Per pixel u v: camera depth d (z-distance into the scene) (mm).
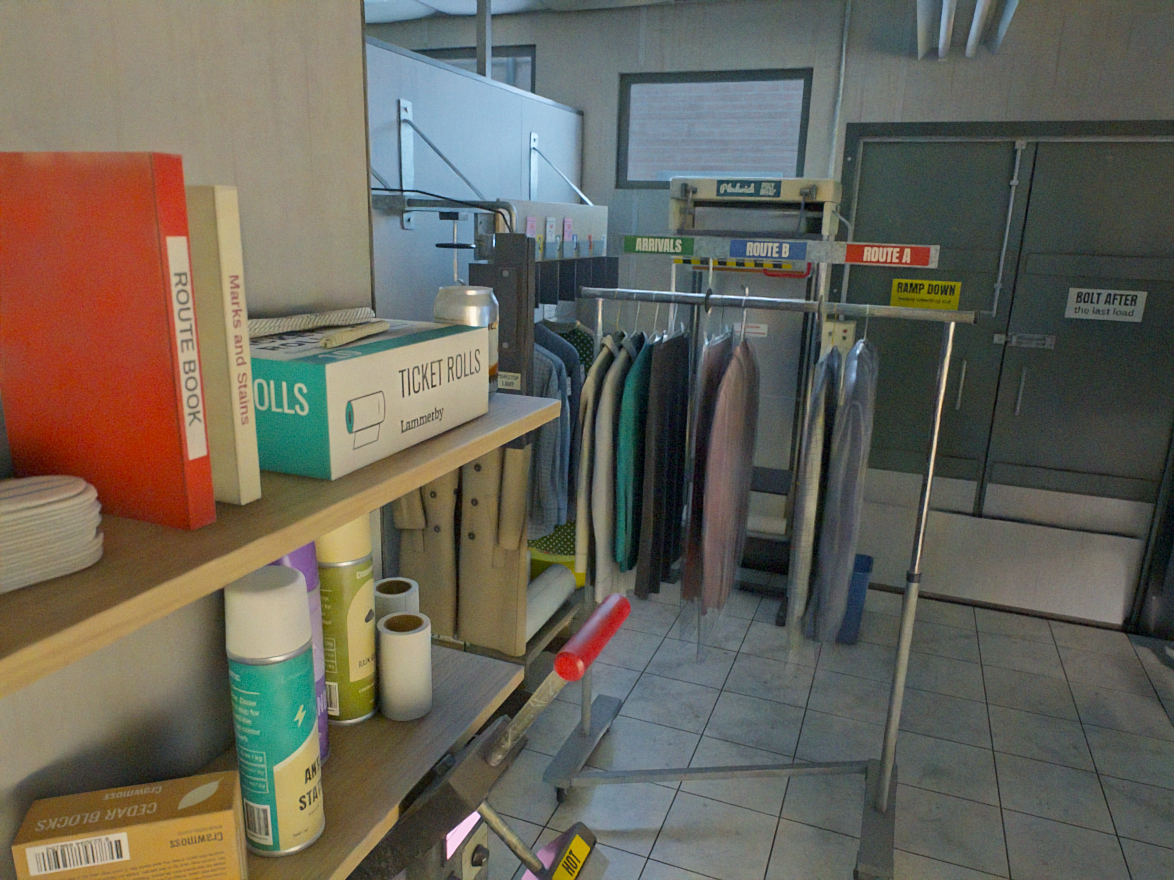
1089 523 3916
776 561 4439
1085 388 3790
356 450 622
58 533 427
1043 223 3694
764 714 3161
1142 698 3351
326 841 708
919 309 2095
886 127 3755
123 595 413
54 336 500
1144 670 3572
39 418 522
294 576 662
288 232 823
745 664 3517
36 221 482
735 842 2500
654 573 2450
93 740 684
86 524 440
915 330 3990
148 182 446
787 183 3540
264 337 690
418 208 2349
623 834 2518
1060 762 2926
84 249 474
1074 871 2425
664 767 2834
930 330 3966
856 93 3769
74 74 599
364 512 583
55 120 590
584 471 2283
